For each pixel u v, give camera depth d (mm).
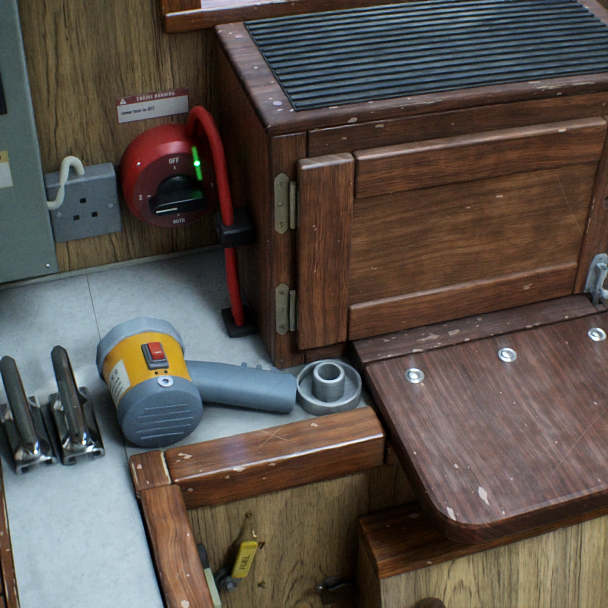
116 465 1031
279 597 1220
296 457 1025
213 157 1088
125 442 1055
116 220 1199
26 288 1244
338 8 1121
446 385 1075
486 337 1136
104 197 1173
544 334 1136
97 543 956
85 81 1104
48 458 1019
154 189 1160
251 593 1196
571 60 1030
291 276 1055
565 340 1129
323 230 1005
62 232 1186
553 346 1121
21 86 976
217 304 1224
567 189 1076
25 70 971
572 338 1131
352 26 1072
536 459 996
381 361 1104
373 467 1072
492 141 996
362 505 1145
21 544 951
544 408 1049
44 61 1072
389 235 1043
